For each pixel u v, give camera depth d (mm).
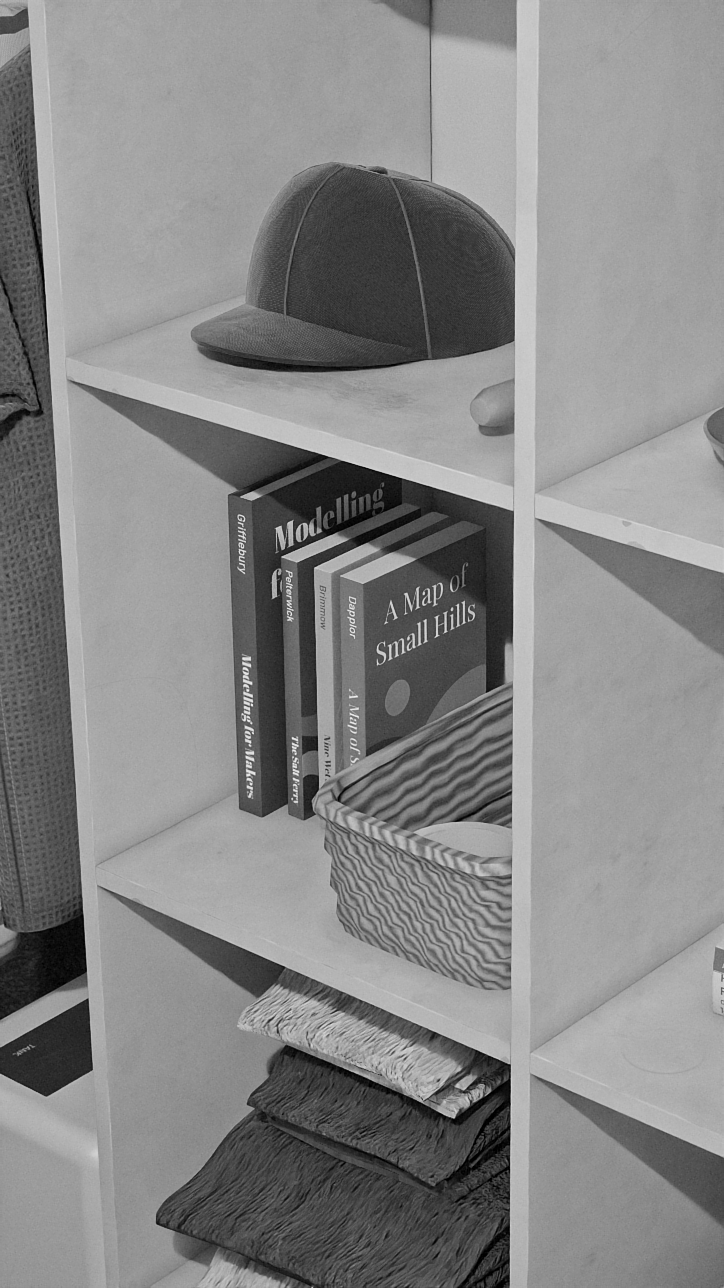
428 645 2094
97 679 2036
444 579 2088
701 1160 2063
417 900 1927
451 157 2155
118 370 1907
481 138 2132
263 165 2028
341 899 1978
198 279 2008
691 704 1895
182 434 2037
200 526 2075
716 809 1953
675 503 1688
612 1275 2010
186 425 2037
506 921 1895
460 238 1909
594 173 1669
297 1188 2117
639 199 1708
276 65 2012
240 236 2029
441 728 2053
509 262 1939
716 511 1676
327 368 1901
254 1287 2154
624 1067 1841
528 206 1640
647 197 1714
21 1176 2332
